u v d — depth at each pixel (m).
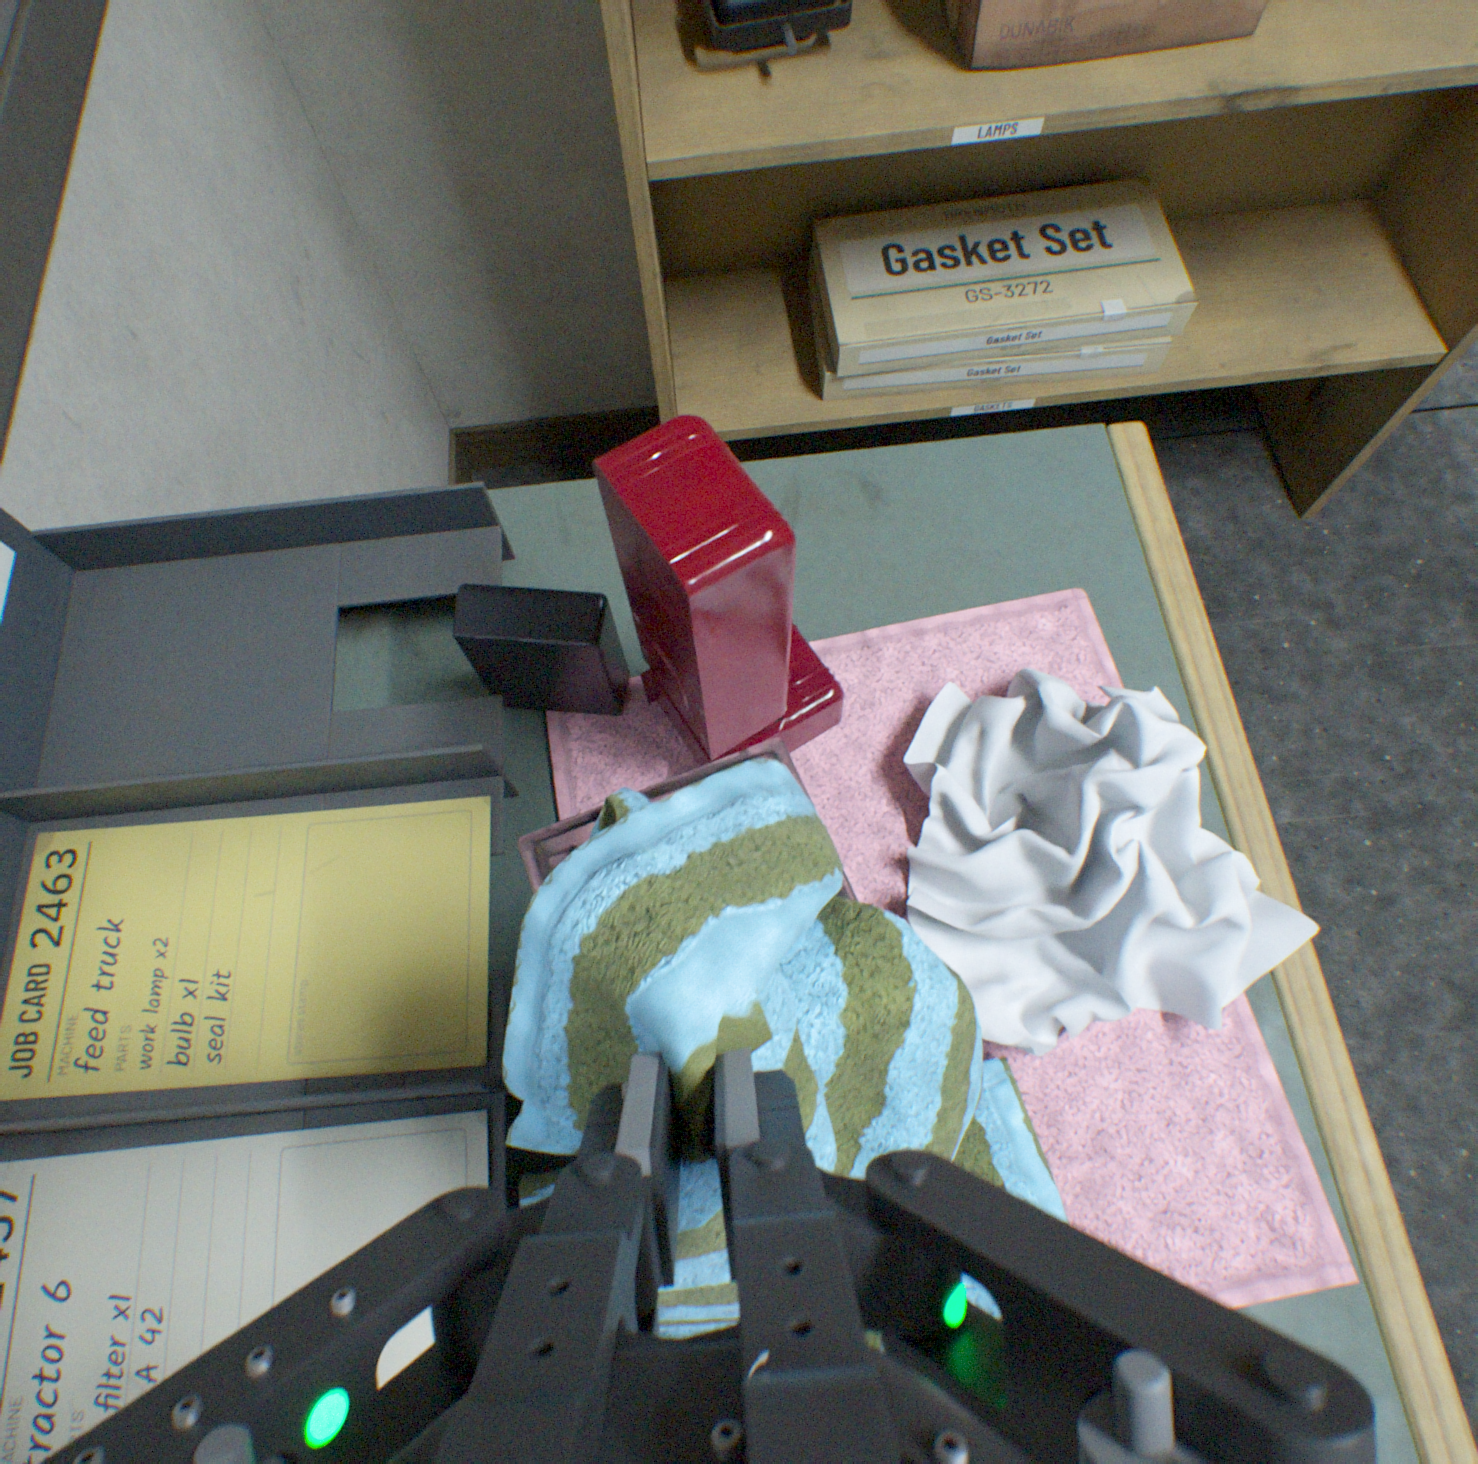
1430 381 1.240
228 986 0.372
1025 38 0.858
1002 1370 0.118
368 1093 0.326
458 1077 0.355
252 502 0.859
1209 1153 0.353
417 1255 0.120
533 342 1.424
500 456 1.638
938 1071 0.237
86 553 0.439
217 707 0.419
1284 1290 0.336
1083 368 1.195
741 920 0.183
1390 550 1.497
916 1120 0.238
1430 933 1.283
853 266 1.177
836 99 0.884
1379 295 1.234
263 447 0.892
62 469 0.606
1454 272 1.174
